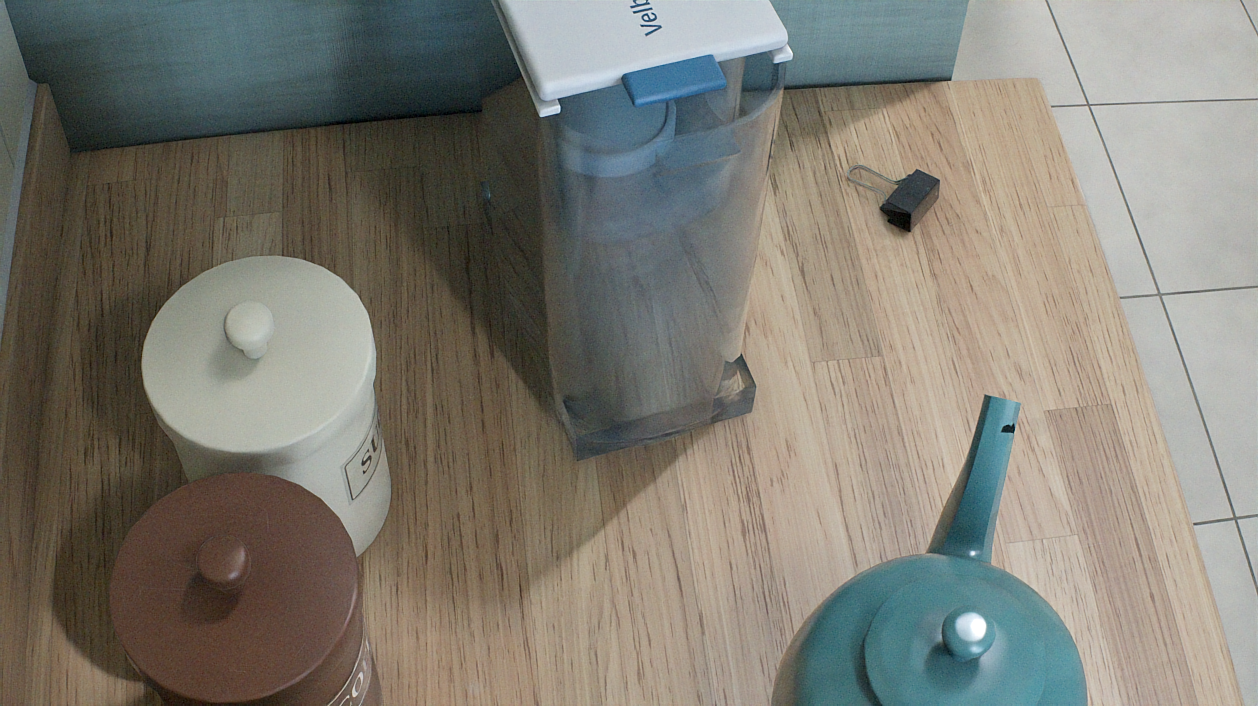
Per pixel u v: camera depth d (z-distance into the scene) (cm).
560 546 82.9
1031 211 95.6
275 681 64.6
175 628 65.8
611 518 83.9
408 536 83.1
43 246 89.5
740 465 85.7
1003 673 65.5
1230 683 78.7
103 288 91.6
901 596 68.0
